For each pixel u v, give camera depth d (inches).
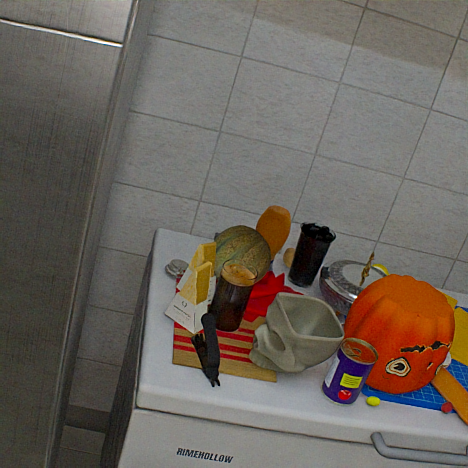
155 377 50.27
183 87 67.17
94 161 29.63
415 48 66.17
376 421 52.52
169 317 57.07
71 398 85.61
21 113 28.38
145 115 68.38
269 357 52.90
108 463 66.22
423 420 54.02
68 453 83.93
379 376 53.96
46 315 33.36
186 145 70.12
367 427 52.16
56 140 29.06
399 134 70.55
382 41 65.74
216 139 69.98
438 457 51.74
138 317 65.55
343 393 52.53
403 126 70.14
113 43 27.23
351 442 53.82
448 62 67.00
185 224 74.45
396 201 74.29
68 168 29.72
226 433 52.23
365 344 53.52
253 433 52.36
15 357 34.55
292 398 52.38
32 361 34.71
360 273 64.11
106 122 28.92
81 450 85.04
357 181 72.93
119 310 79.38
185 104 68.03
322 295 66.68
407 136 70.69
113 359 82.80
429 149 71.49
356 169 72.26
